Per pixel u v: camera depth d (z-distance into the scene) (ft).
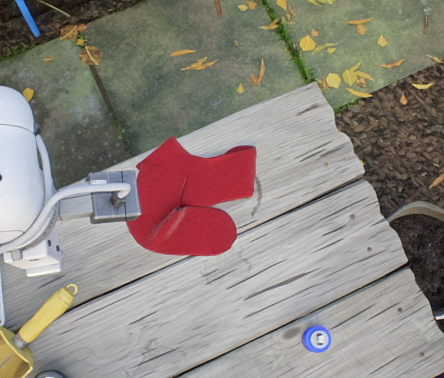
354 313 3.191
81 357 3.092
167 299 3.179
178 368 3.095
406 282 3.243
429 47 6.565
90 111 6.265
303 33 6.556
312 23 6.590
